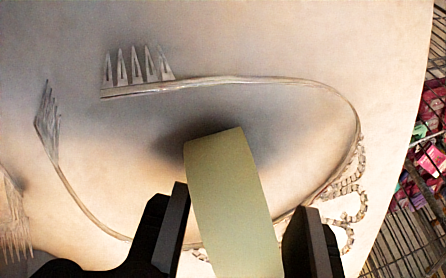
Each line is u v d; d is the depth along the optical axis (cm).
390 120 13.5
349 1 9.3
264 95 11.4
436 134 37.9
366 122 13.3
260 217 8.2
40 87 9.4
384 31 10.3
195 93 10.8
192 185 8.7
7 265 14.3
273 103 11.7
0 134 10.2
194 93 10.8
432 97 49.0
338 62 10.9
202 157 9.2
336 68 11.1
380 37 10.4
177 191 10.1
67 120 10.5
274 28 9.7
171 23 9.0
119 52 8.9
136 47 9.3
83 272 6.6
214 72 10.4
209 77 8.4
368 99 12.4
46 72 9.1
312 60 10.7
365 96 12.2
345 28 10.0
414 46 10.9
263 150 13.2
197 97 10.9
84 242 15.6
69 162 11.8
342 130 13.3
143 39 9.2
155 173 13.0
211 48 9.8
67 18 8.1
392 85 12.1
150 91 7.8
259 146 13.0
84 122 10.7
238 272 8.5
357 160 14.9
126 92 7.6
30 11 7.6
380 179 16.6
